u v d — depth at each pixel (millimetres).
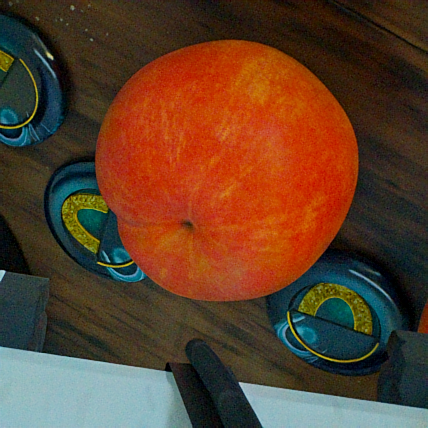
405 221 328
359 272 340
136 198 279
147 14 323
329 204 276
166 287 304
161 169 269
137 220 286
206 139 262
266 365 406
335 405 151
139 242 293
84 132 371
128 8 325
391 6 280
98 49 343
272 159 261
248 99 262
